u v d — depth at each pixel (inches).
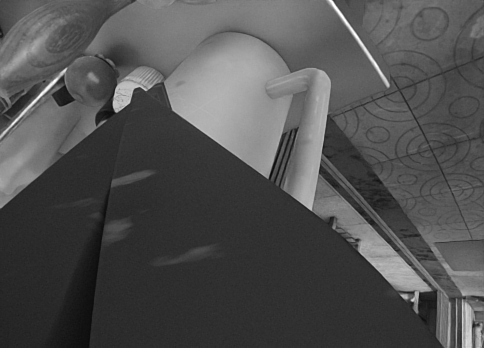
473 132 37.44
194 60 7.25
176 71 7.29
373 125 45.14
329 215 79.87
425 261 84.93
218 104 6.16
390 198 61.38
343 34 6.91
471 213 54.24
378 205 65.83
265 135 6.91
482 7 23.82
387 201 62.89
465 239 64.22
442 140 41.43
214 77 6.59
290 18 7.08
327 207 76.10
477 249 65.86
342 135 50.18
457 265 78.79
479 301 102.86
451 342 100.01
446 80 32.70
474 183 46.34
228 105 6.27
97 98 10.11
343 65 7.76
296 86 6.54
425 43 29.94
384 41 32.07
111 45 10.25
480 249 65.28
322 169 61.68
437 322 98.17
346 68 7.80
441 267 84.79
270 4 6.91
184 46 9.22
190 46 9.14
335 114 46.49
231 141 5.95
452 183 48.90
